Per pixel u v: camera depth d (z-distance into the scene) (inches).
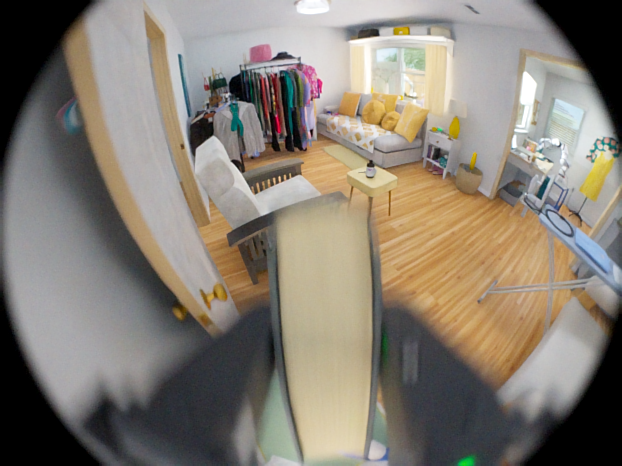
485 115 79.40
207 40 96.65
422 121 103.19
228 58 112.36
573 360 16.73
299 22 104.05
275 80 105.34
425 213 87.81
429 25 76.59
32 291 4.00
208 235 84.04
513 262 61.63
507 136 71.88
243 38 106.66
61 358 4.33
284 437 14.20
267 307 3.63
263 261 63.41
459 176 98.23
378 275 3.03
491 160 87.33
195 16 55.24
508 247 67.88
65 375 4.05
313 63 139.16
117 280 13.58
